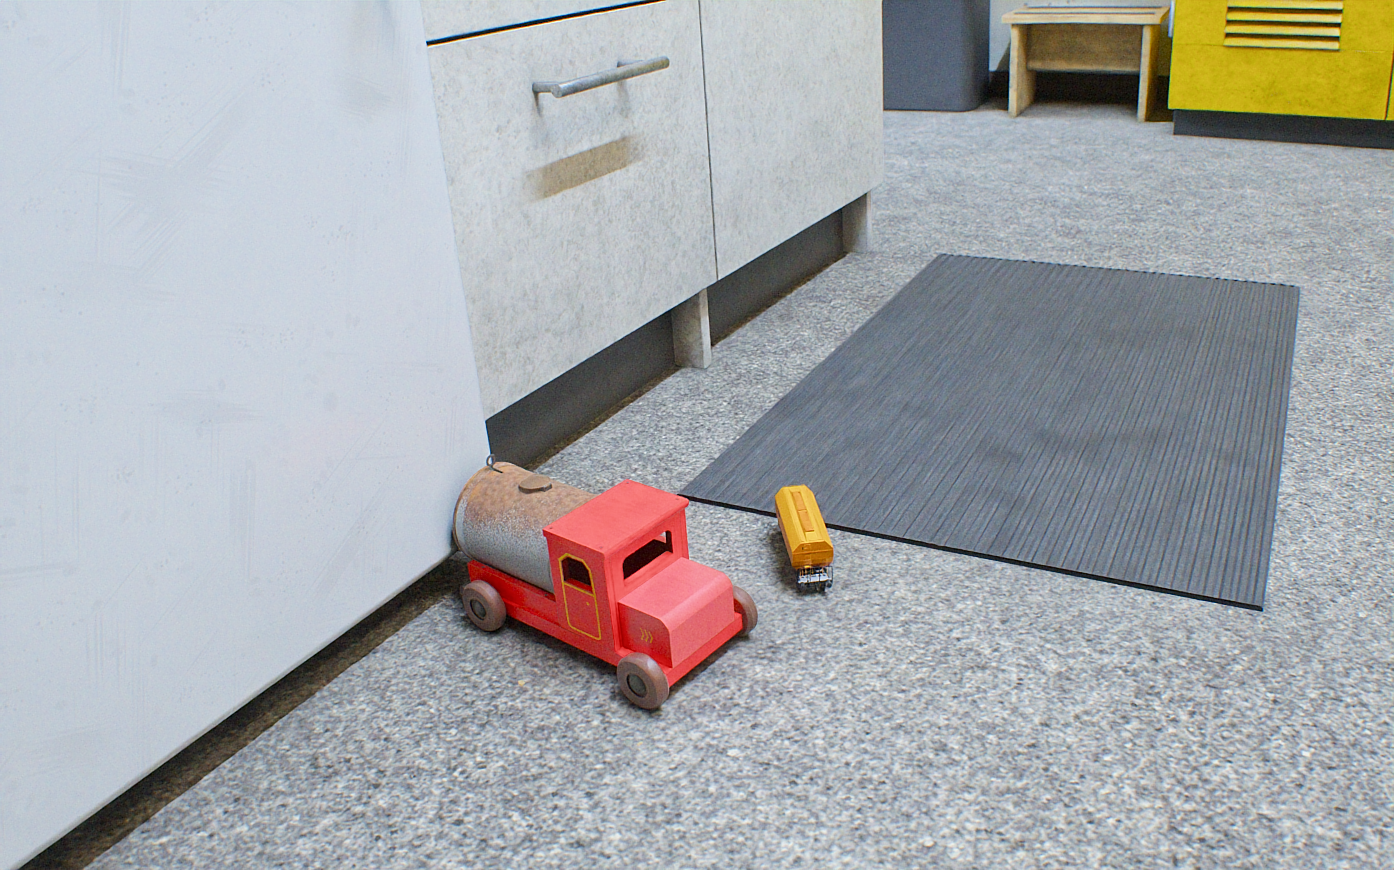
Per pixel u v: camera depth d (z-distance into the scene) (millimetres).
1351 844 596
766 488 1026
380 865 642
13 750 578
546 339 1011
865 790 674
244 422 684
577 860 638
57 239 559
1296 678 731
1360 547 868
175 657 664
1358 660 741
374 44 723
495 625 843
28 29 526
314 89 688
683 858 634
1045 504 962
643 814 669
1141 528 914
